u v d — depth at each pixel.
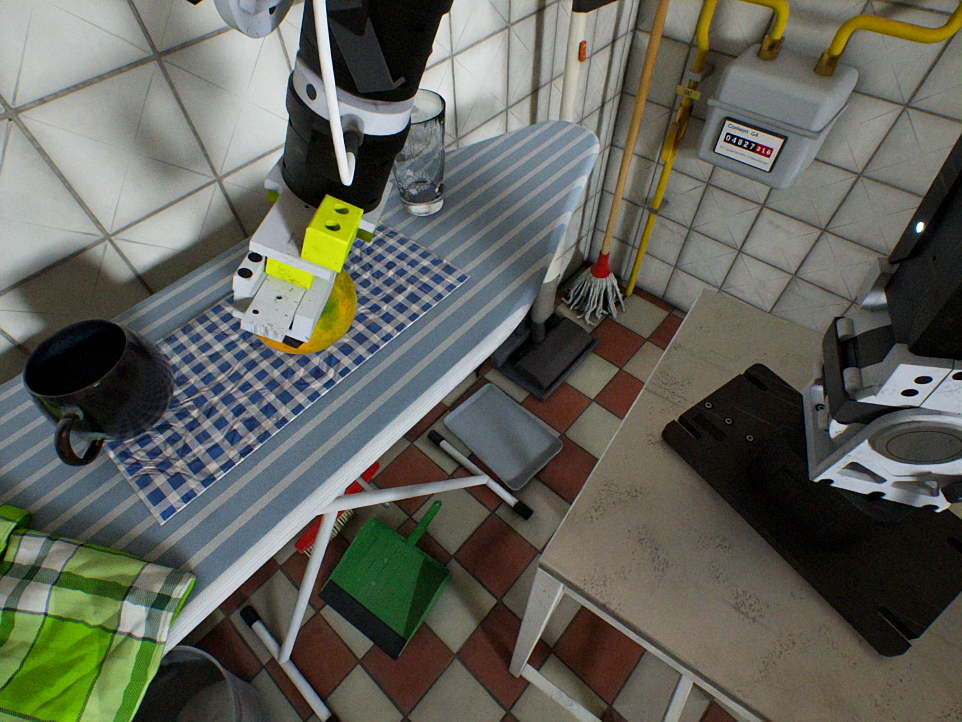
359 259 0.619
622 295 1.732
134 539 0.428
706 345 0.502
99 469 0.468
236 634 1.171
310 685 1.106
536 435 1.438
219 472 0.460
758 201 1.295
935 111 0.963
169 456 0.470
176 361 0.536
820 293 1.334
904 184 1.066
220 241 0.720
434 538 1.283
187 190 0.648
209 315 0.573
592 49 1.156
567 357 1.547
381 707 1.078
